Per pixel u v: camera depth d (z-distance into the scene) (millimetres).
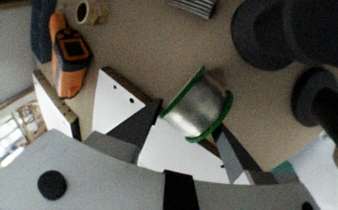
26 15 158
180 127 102
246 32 82
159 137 175
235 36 90
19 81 260
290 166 309
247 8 73
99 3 108
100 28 145
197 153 166
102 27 143
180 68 138
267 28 51
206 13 86
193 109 89
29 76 304
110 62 167
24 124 1834
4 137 2601
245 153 66
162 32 125
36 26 180
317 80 69
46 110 326
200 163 174
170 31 121
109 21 136
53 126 367
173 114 96
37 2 135
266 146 142
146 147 198
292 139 122
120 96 165
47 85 278
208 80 94
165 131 166
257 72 109
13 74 219
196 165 179
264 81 110
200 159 169
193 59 128
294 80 94
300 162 198
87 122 277
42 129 894
